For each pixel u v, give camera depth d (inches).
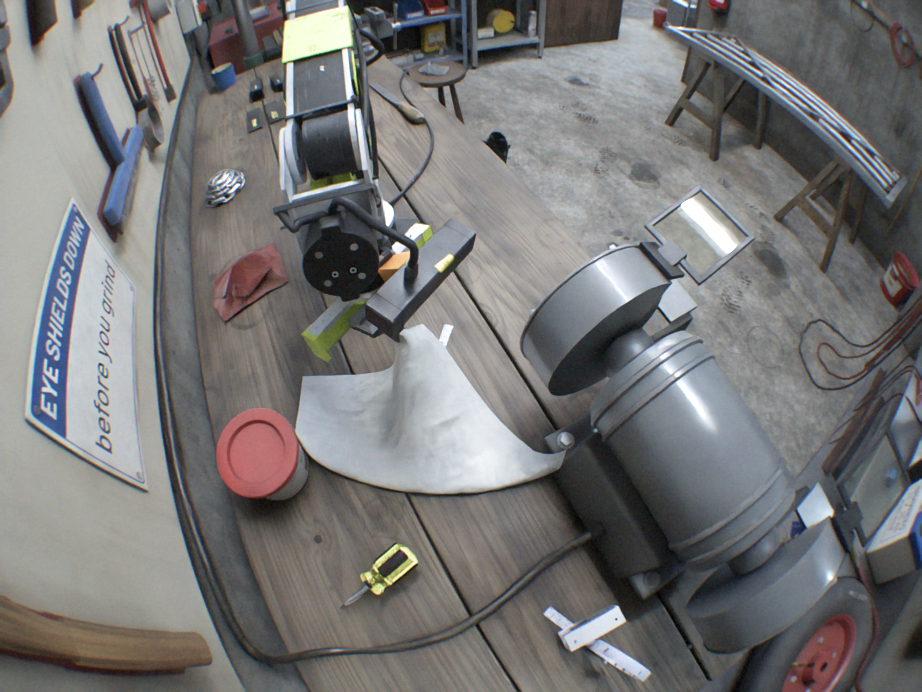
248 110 42.28
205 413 22.03
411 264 13.57
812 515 12.44
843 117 65.42
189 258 29.10
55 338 8.64
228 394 22.93
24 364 6.70
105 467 9.30
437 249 15.21
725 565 14.24
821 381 58.94
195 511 15.48
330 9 13.84
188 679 6.98
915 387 25.73
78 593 5.08
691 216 80.67
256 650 12.25
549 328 15.56
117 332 13.30
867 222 75.25
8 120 5.28
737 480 11.30
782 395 58.31
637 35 147.82
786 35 69.85
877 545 17.28
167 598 9.02
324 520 19.22
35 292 7.96
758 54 78.76
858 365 59.86
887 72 41.71
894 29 26.72
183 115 37.06
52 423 7.28
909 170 51.58
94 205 13.32
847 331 64.32
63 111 9.84
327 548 18.45
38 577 3.81
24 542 3.98
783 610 8.26
